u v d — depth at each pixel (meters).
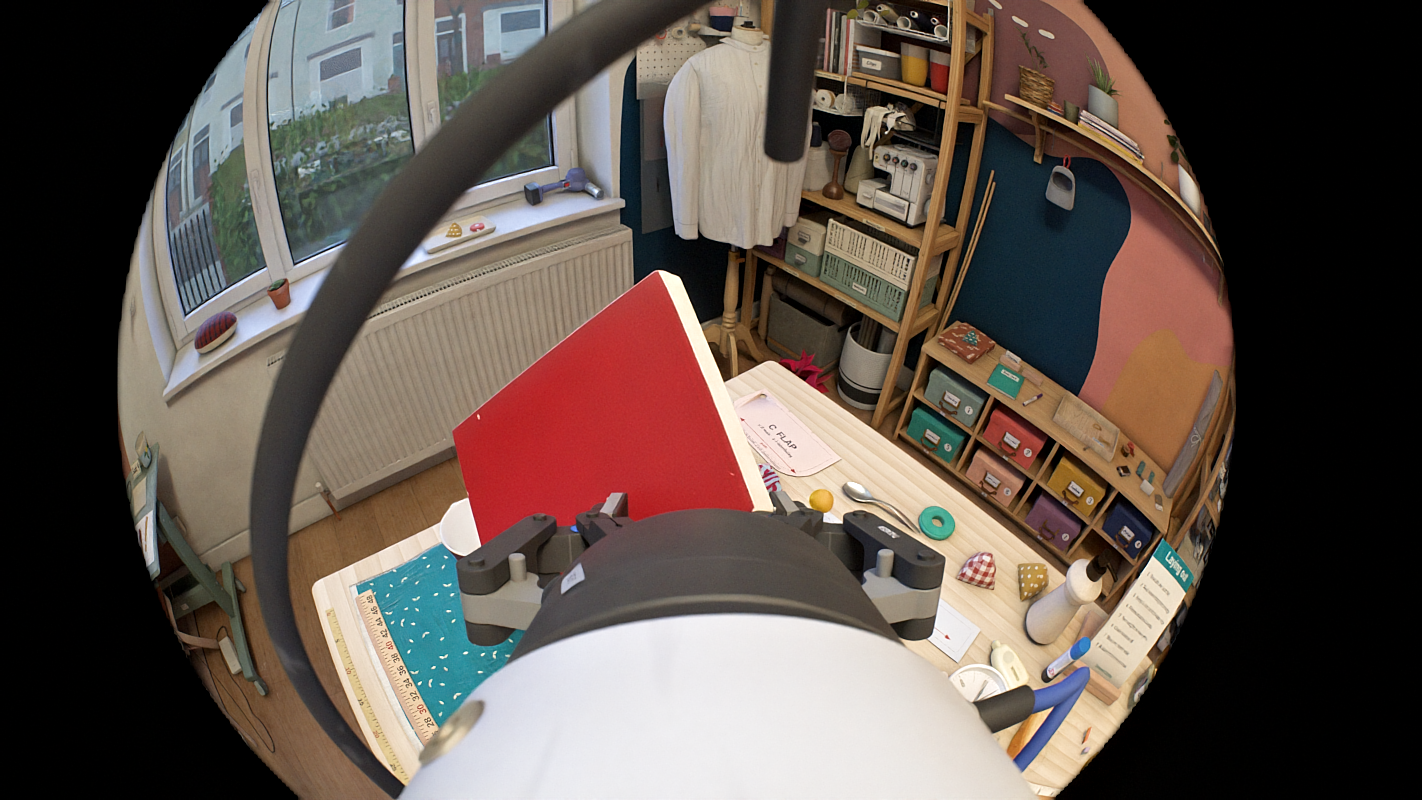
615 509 0.199
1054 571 0.595
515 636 0.560
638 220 2.001
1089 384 1.530
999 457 1.756
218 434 1.240
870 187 1.777
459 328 1.652
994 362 1.741
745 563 0.072
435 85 1.413
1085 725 0.361
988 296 1.816
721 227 1.800
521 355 1.874
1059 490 1.480
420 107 1.444
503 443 0.285
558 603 0.075
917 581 0.125
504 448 0.284
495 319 1.728
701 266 2.351
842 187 2.064
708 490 0.209
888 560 0.136
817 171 1.941
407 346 1.551
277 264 1.357
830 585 0.071
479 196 1.764
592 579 0.077
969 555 0.640
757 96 1.492
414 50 1.297
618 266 1.940
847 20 1.448
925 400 1.898
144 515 0.688
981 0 1.182
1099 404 1.509
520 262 1.677
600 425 0.245
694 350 0.220
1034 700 0.064
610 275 1.942
